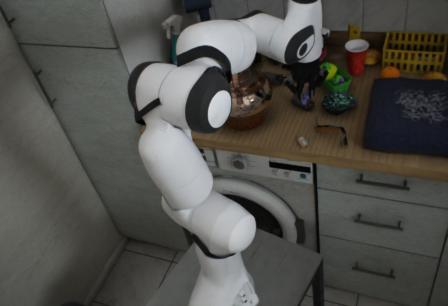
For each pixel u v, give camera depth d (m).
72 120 1.771
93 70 1.527
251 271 1.308
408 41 1.629
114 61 1.461
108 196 2.080
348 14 1.678
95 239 2.143
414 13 1.589
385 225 1.483
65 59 1.541
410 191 1.382
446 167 1.241
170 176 0.848
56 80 1.636
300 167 1.500
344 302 1.953
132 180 1.912
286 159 1.499
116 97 1.580
